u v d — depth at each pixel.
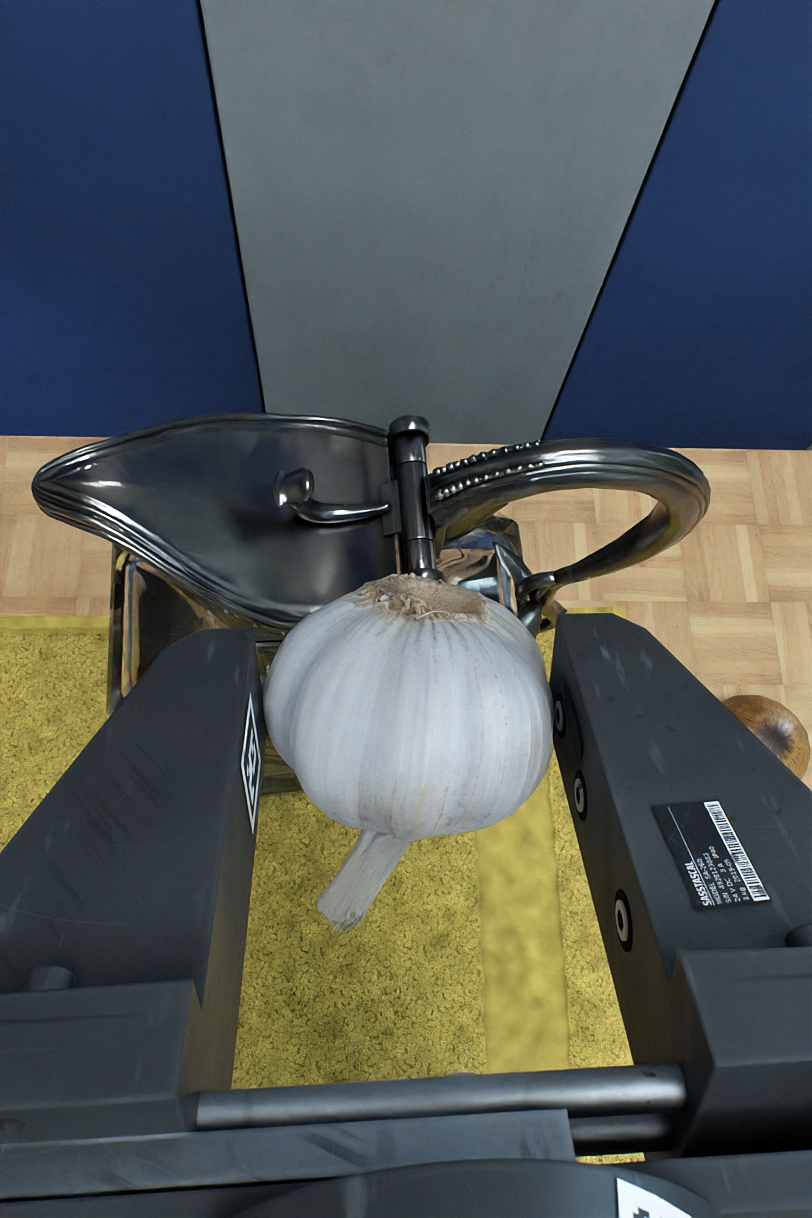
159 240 0.701
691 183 0.648
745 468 0.533
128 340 0.821
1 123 0.598
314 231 0.692
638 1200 0.078
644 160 0.628
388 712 0.145
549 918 0.437
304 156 0.625
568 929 0.436
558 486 0.222
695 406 0.928
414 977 0.424
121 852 0.123
